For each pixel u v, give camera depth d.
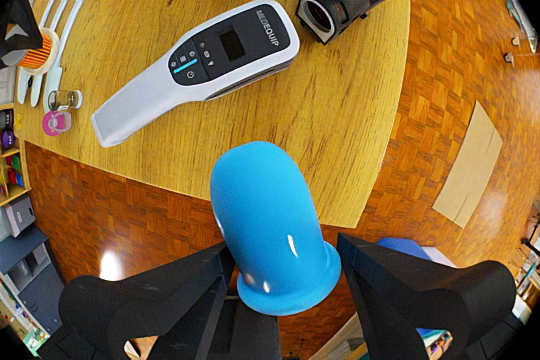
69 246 1.315
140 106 0.156
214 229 1.140
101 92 0.206
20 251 0.917
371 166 0.227
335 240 1.144
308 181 0.234
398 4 0.163
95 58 0.192
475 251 1.233
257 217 0.060
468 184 1.011
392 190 1.042
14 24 0.489
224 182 0.063
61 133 0.223
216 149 0.226
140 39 0.188
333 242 1.149
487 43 0.673
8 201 0.826
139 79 0.149
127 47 0.190
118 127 0.162
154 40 0.189
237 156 0.065
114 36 0.184
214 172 0.068
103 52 0.190
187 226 1.142
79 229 1.228
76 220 1.202
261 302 0.068
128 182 1.074
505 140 0.886
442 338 2.012
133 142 0.226
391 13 0.168
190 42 0.142
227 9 0.179
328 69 0.197
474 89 0.814
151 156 0.231
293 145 0.223
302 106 0.210
